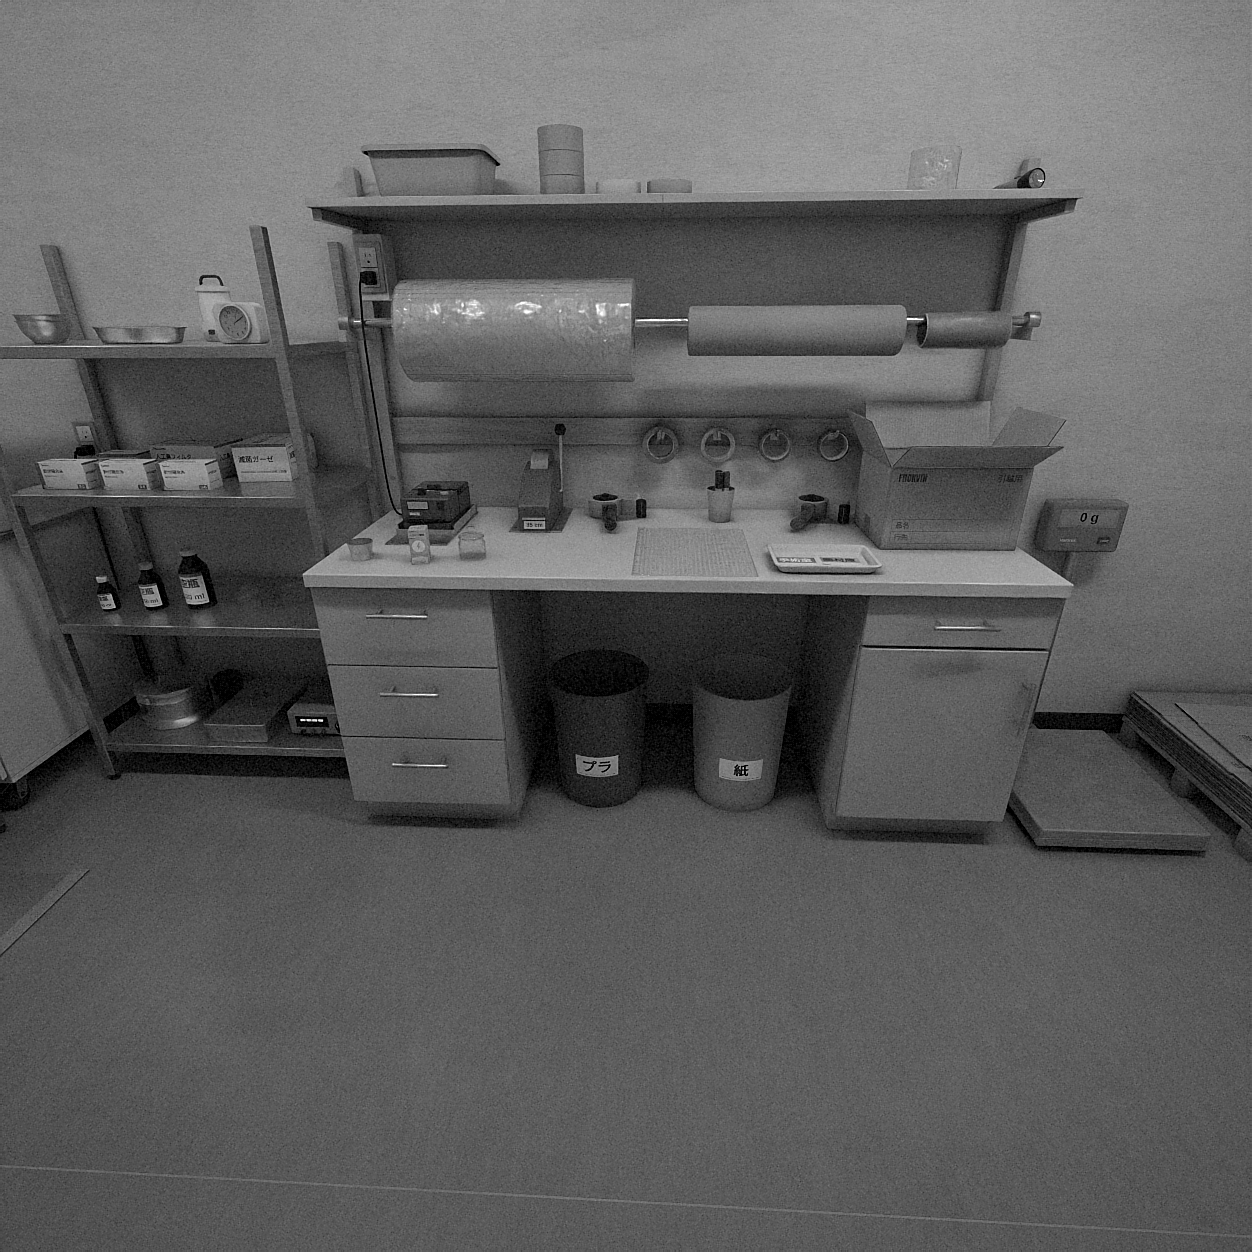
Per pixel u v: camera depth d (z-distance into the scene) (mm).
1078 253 1858
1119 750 2215
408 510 1924
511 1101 1313
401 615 1662
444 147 1610
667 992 1522
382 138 1830
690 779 2216
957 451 1608
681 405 2070
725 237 1884
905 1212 1149
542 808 2089
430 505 1914
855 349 1756
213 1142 1250
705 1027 1447
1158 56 1681
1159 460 2066
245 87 1799
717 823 2025
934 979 1549
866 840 1957
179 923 1700
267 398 2123
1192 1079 1345
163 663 2533
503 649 1811
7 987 1540
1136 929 1672
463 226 1905
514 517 2103
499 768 1883
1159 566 2199
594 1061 1382
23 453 2233
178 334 1778
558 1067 1372
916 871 1848
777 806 2093
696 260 1911
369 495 2197
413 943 1643
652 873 1845
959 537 1781
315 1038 1429
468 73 1763
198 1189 1183
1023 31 1674
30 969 1582
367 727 1850
